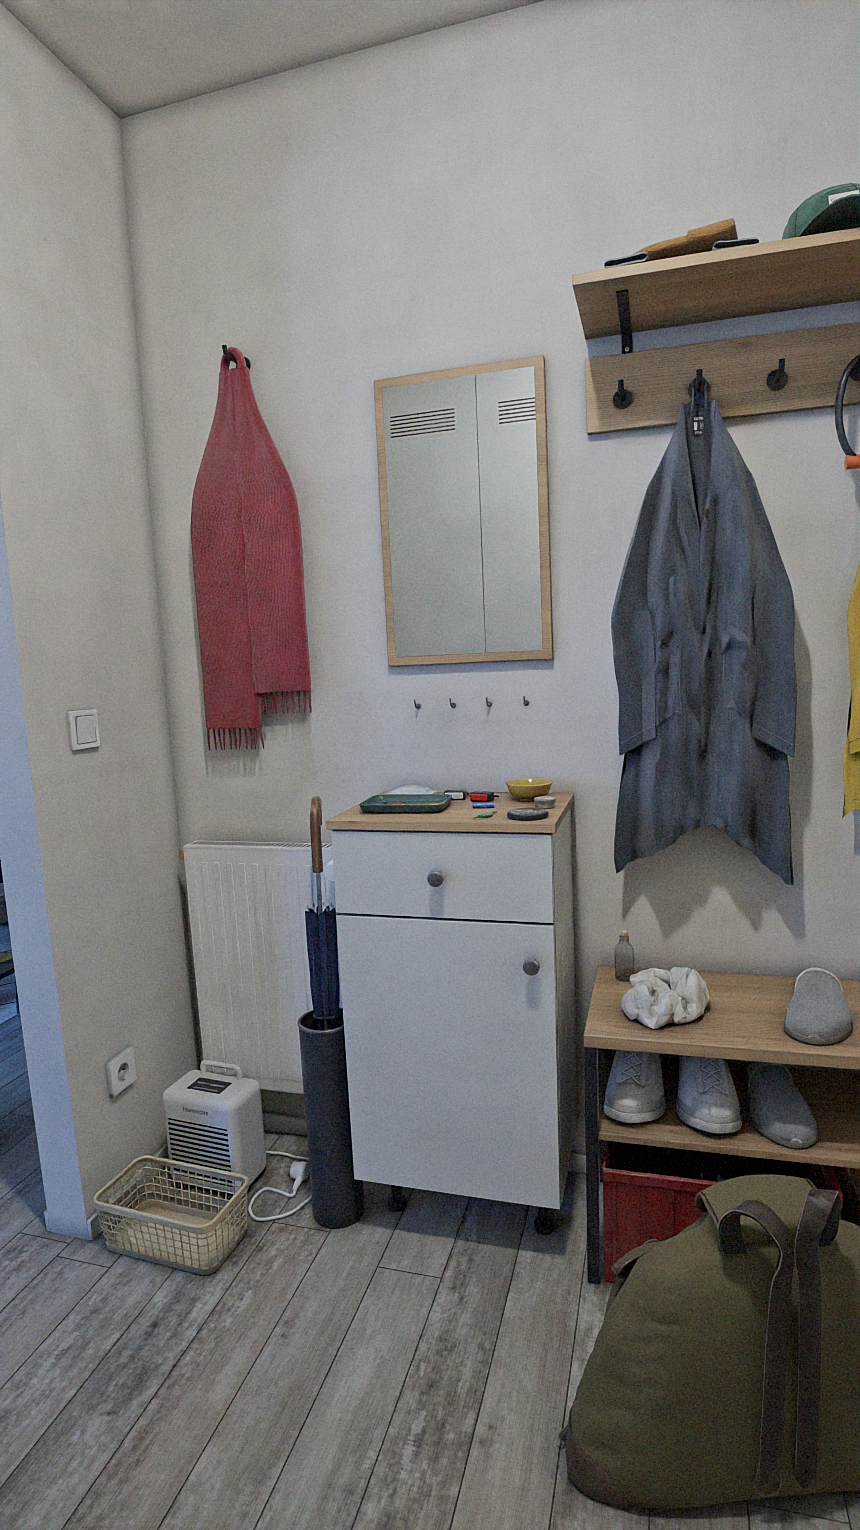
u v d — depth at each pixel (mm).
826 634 1474
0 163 1396
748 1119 1416
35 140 1476
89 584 1630
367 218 1598
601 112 1452
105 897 1671
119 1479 1108
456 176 1539
